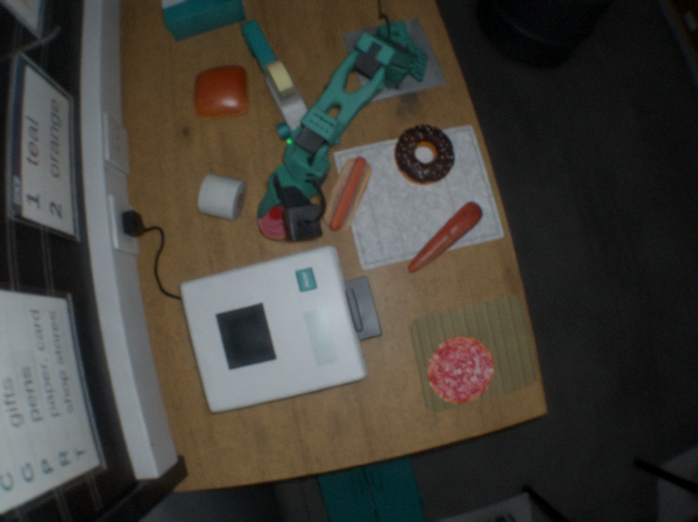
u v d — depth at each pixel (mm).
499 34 1737
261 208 734
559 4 1377
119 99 785
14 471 353
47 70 569
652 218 1734
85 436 508
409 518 1383
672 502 1424
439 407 778
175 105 855
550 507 1357
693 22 1660
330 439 776
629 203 1742
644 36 1850
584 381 1654
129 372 640
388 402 784
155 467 623
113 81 763
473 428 776
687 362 1654
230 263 815
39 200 522
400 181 829
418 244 815
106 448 551
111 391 614
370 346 796
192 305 672
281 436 777
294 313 670
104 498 501
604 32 1848
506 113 1791
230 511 1088
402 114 848
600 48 1836
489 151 1770
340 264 814
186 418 781
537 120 1787
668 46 1846
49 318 499
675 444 1608
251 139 844
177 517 783
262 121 848
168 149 843
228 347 664
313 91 855
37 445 406
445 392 779
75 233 610
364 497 1394
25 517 341
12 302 430
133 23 883
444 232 783
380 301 805
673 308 1685
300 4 881
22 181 486
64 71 624
